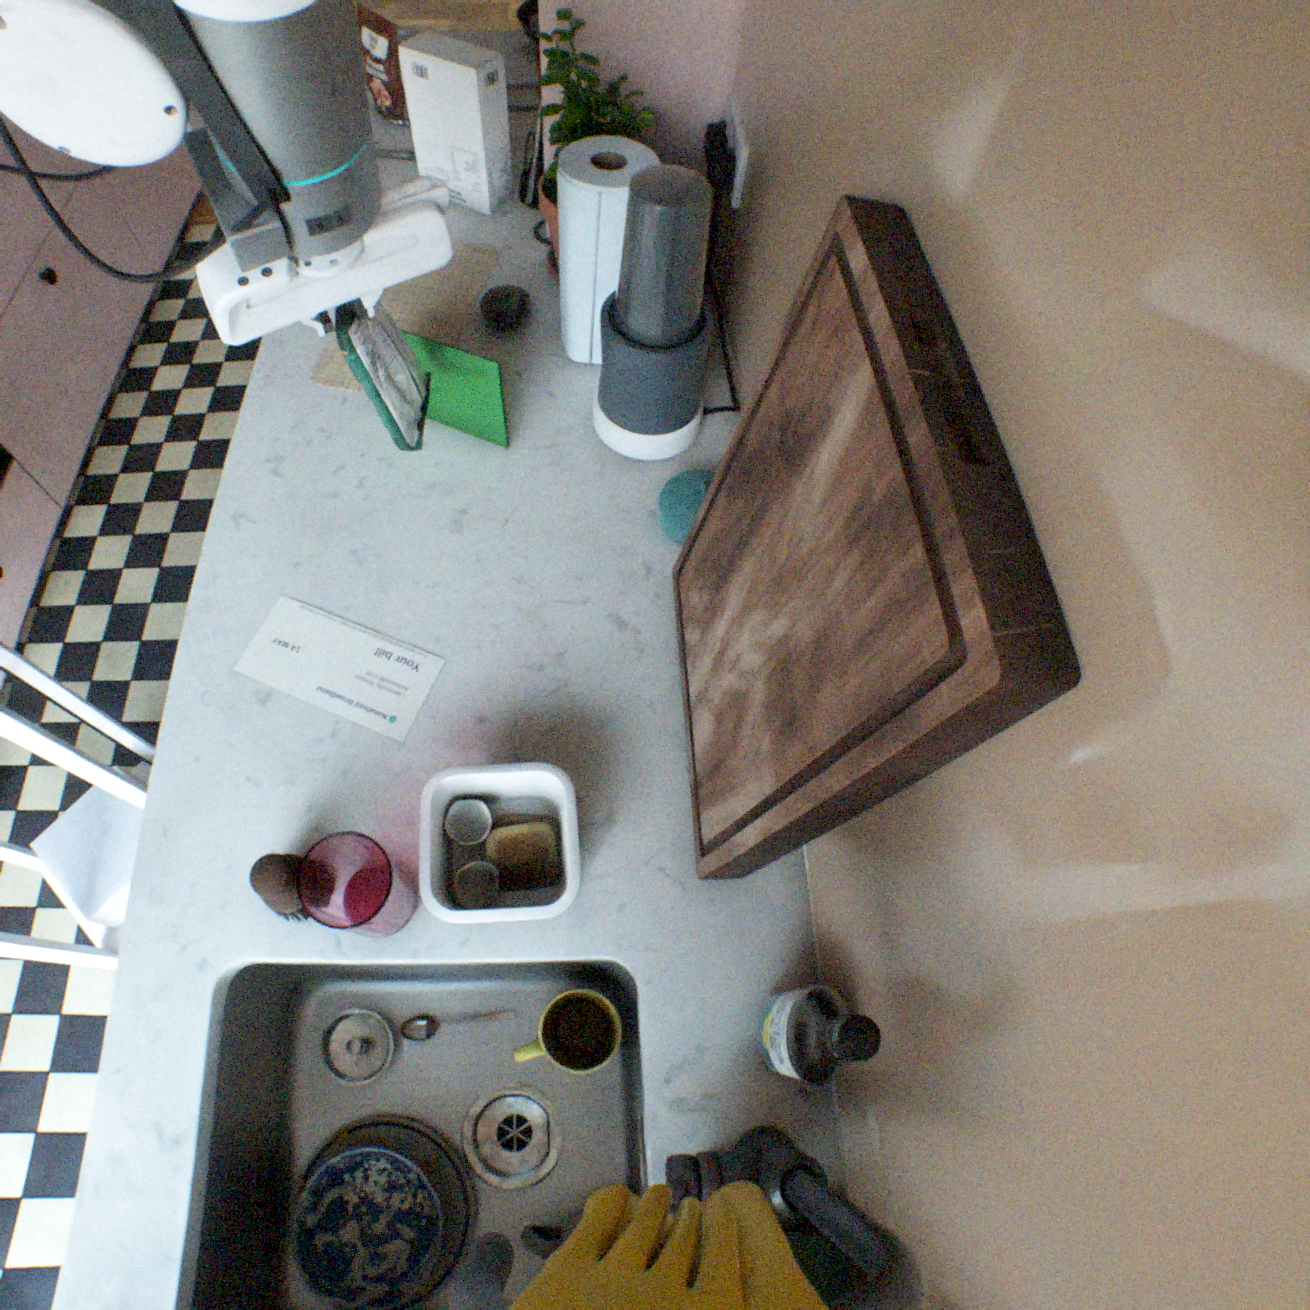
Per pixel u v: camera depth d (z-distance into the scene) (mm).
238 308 520
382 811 715
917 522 362
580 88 813
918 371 373
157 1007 618
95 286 1943
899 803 502
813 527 482
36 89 328
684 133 976
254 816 703
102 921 1264
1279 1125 202
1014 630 307
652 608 831
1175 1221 240
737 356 974
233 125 361
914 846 478
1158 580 259
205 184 426
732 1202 347
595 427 929
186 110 359
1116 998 278
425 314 1026
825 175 596
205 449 2027
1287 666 204
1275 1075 204
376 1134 755
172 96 346
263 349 986
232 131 364
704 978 663
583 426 944
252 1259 652
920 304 402
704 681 704
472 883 684
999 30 331
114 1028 607
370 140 431
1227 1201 219
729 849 612
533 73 1342
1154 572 261
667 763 753
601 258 844
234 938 651
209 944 647
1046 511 329
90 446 2018
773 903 696
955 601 329
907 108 436
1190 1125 236
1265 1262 206
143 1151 565
